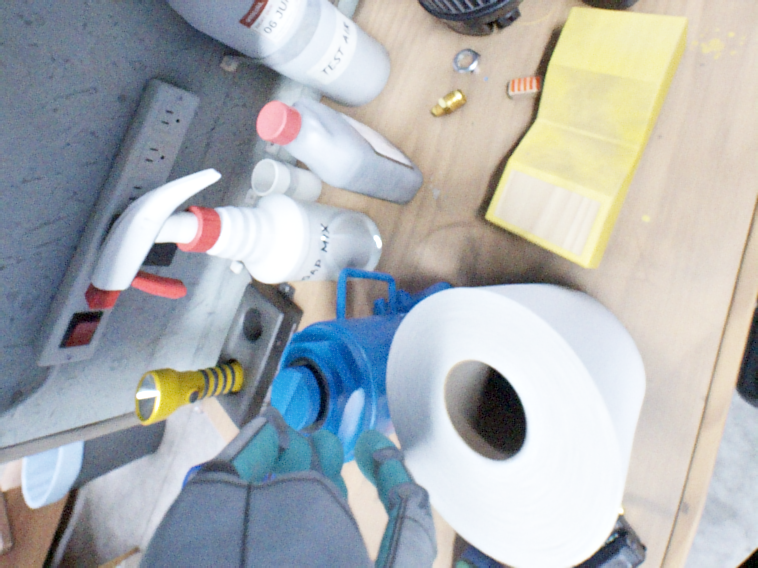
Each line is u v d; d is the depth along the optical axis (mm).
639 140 364
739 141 350
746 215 334
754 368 746
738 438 859
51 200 420
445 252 469
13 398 429
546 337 204
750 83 357
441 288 440
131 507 1815
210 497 132
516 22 503
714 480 861
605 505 175
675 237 355
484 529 197
